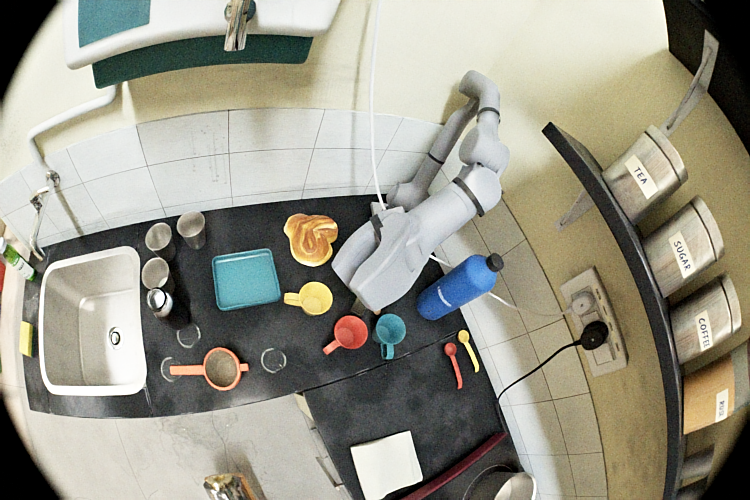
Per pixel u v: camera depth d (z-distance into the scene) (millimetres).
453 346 650
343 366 535
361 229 358
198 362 410
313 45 344
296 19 171
